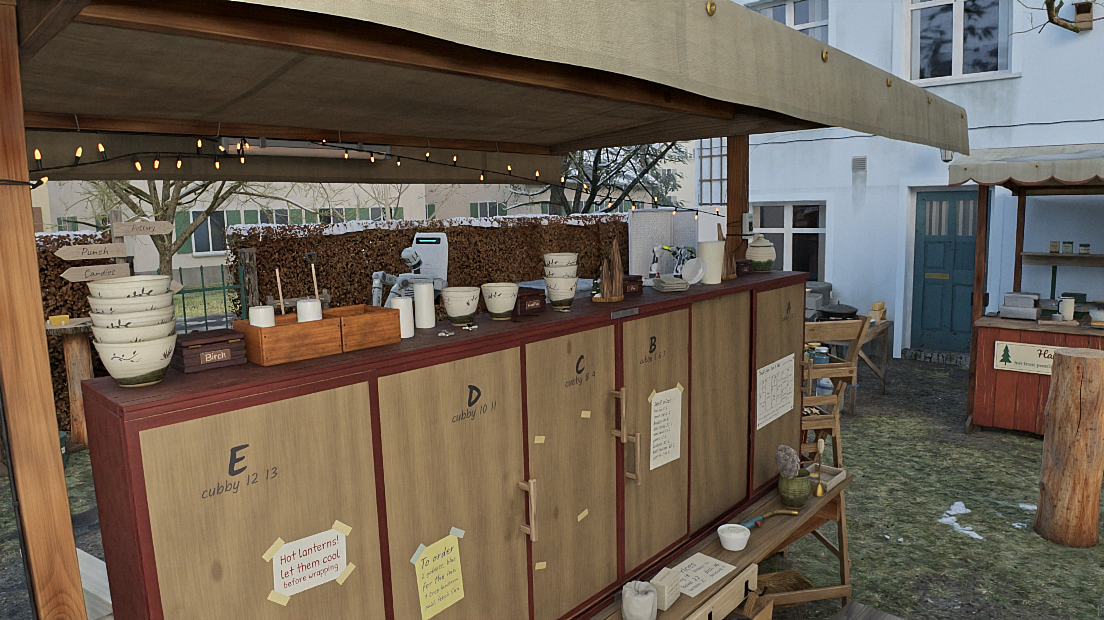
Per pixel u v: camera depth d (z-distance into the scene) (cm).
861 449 511.8
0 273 99.7
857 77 143.6
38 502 105.2
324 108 208.1
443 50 159.6
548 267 170.8
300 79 176.2
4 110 98.4
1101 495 412.6
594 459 169.2
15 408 102.2
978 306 554.6
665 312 187.7
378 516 121.6
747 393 229.7
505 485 145.9
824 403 295.0
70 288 625.6
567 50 75.4
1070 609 296.2
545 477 156.3
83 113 186.2
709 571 190.1
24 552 106.4
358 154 252.9
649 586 168.7
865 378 724.7
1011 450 497.8
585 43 77.3
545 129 278.3
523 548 151.5
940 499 419.7
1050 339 500.9
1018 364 515.9
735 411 224.2
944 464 476.7
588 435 166.8
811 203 883.5
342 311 135.1
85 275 563.8
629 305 176.0
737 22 104.7
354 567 118.5
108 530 104.4
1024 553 348.4
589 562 170.8
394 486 124.7
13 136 99.6
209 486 99.2
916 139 176.3
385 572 123.5
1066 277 691.9
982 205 544.2
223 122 216.5
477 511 140.4
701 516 212.8
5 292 100.4
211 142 220.1
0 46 97.3
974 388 563.1
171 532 95.5
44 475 105.7
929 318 802.6
